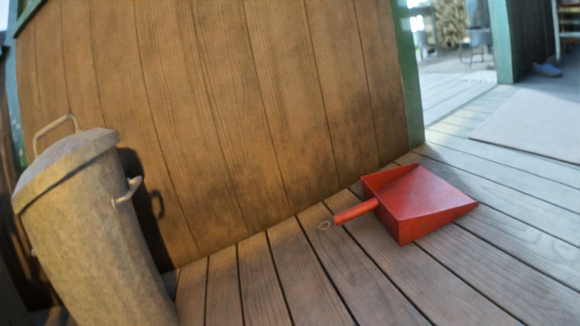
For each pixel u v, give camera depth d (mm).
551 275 226
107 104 352
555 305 183
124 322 191
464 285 299
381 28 669
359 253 440
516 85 1140
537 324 181
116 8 328
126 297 210
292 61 562
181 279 440
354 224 527
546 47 1617
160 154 438
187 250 489
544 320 178
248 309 358
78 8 259
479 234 376
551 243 271
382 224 500
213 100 486
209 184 504
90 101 323
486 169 549
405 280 351
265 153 562
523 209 374
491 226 379
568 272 207
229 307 364
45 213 103
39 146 220
